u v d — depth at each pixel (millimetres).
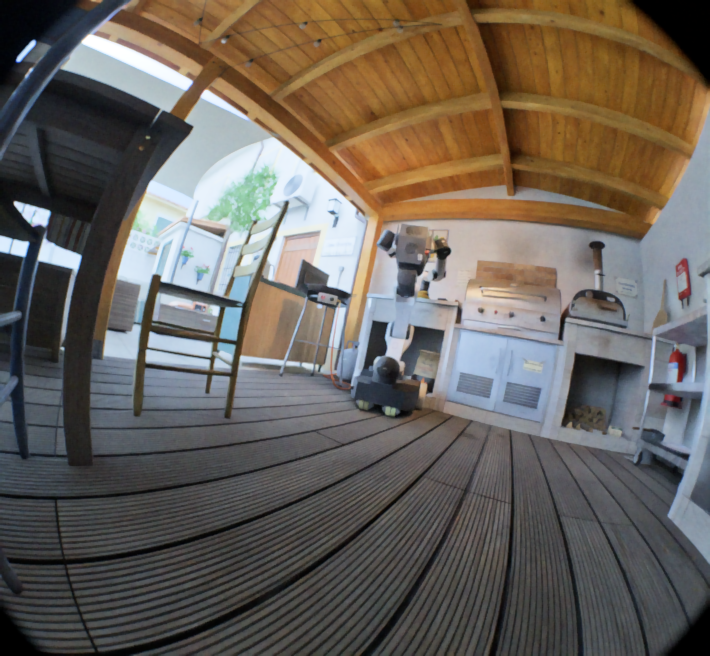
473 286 2115
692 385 491
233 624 179
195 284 5318
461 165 2261
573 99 943
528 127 1519
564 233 2109
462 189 2782
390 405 1533
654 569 154
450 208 2640
